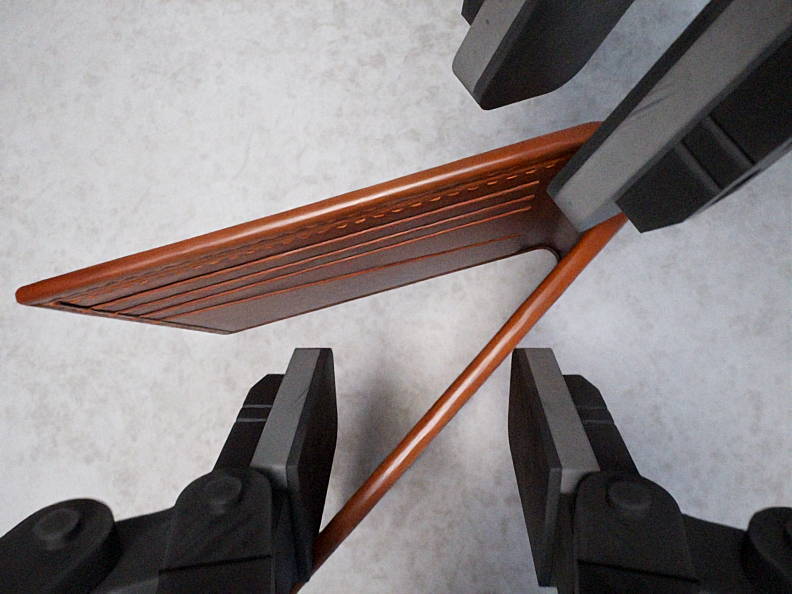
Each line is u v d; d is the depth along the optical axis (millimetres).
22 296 110
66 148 220
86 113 220
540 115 198
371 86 207
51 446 206
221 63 215
